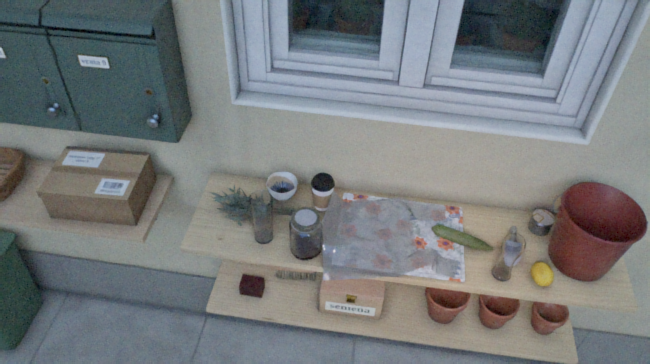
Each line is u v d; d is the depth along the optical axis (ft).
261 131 5.022
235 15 4.397
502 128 4.640
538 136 4.602
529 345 5.646
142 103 4.472
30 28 4.125
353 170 5.194
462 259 4.772
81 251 6.906
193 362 6.947
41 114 4.735
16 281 6.789
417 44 4.388
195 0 4.178
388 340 7.247
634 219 4.479
